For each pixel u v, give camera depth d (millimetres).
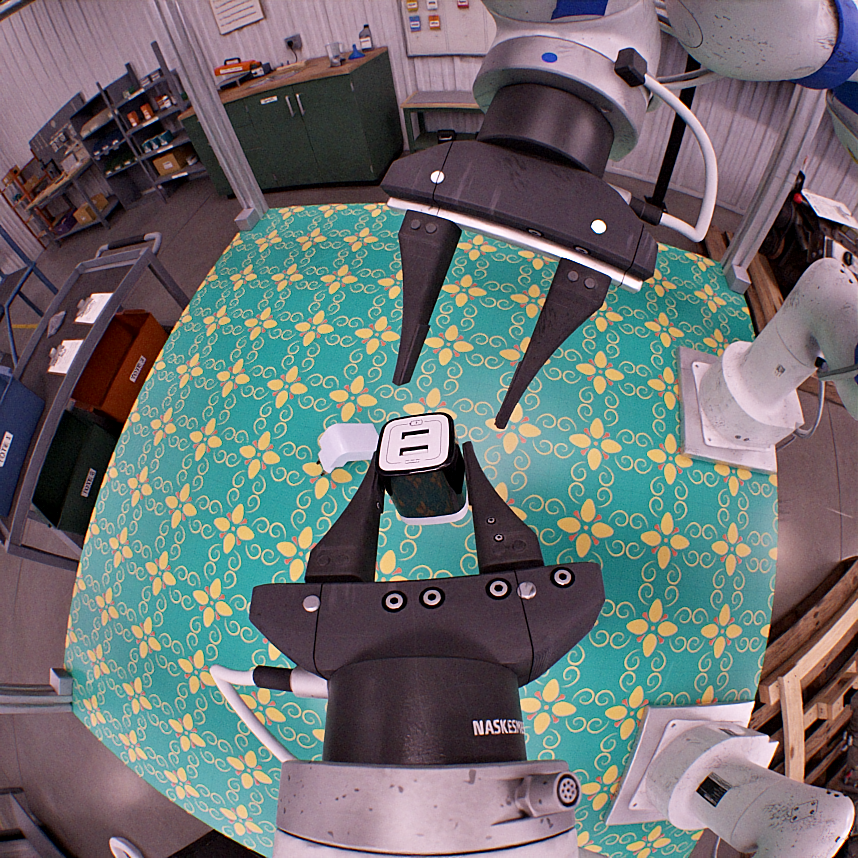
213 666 105
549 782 51
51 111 1552
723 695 309
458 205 139
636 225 120
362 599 112
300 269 645
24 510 556
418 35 1511
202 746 337
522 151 125
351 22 1455
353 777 53
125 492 501
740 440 405
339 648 98
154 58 1476
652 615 372
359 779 53
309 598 112
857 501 1102
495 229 146
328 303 600
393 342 553
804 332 256
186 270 2137
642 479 439
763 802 112
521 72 101
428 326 174
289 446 503
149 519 478
